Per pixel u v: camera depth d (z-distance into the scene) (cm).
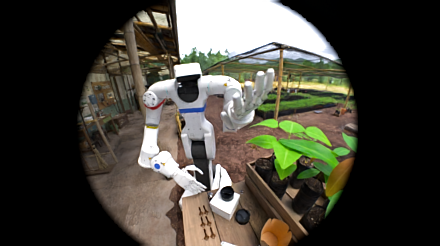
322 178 46.1
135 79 99.6
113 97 395.1
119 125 362.0
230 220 46.1
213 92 56.0
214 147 82.0
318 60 338.7
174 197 136.4
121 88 505.5
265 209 45.8
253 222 44.1
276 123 36.1
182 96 57.6
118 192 136.8
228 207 44.7
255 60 488.5
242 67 826.0
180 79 50.1
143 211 115.2
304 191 38.4
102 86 327.4
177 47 374.4
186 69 48.4
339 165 17.8
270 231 38.3
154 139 61.2
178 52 450.2
